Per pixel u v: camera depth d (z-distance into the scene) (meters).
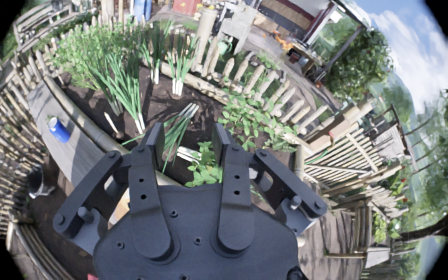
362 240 0.806
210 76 0.880
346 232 1.506
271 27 6.226
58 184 0.649
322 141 0.873
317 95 3.637
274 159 0.085
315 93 3.646
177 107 0.677
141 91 0.653
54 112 0.348
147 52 0.488
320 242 1.293
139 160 0.066
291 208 0.060
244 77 2.446
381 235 0.735
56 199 0.574
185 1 3.432
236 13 2.311
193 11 3.851
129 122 0.551
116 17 2.621
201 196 0.056
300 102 0.761
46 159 0.647
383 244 0.819
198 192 0.057
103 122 0.498
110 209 0.054
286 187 0.067
